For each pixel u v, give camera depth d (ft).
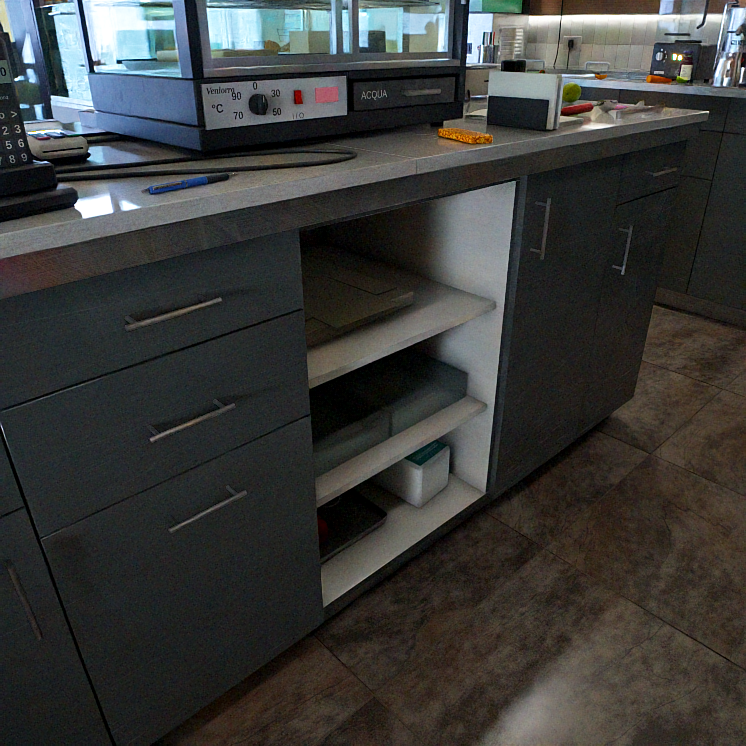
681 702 4.022
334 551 4.636
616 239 5.249
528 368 4.957
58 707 2.931
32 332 2.273
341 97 3.560
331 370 3.622
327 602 4.307
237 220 2.638
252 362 3.033
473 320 4.781
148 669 3.253
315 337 3.911
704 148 8.676
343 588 4.418
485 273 4.544
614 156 4.751
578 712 3.978
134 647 3.134
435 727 3.901
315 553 3.893
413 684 4.171
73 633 2.863
